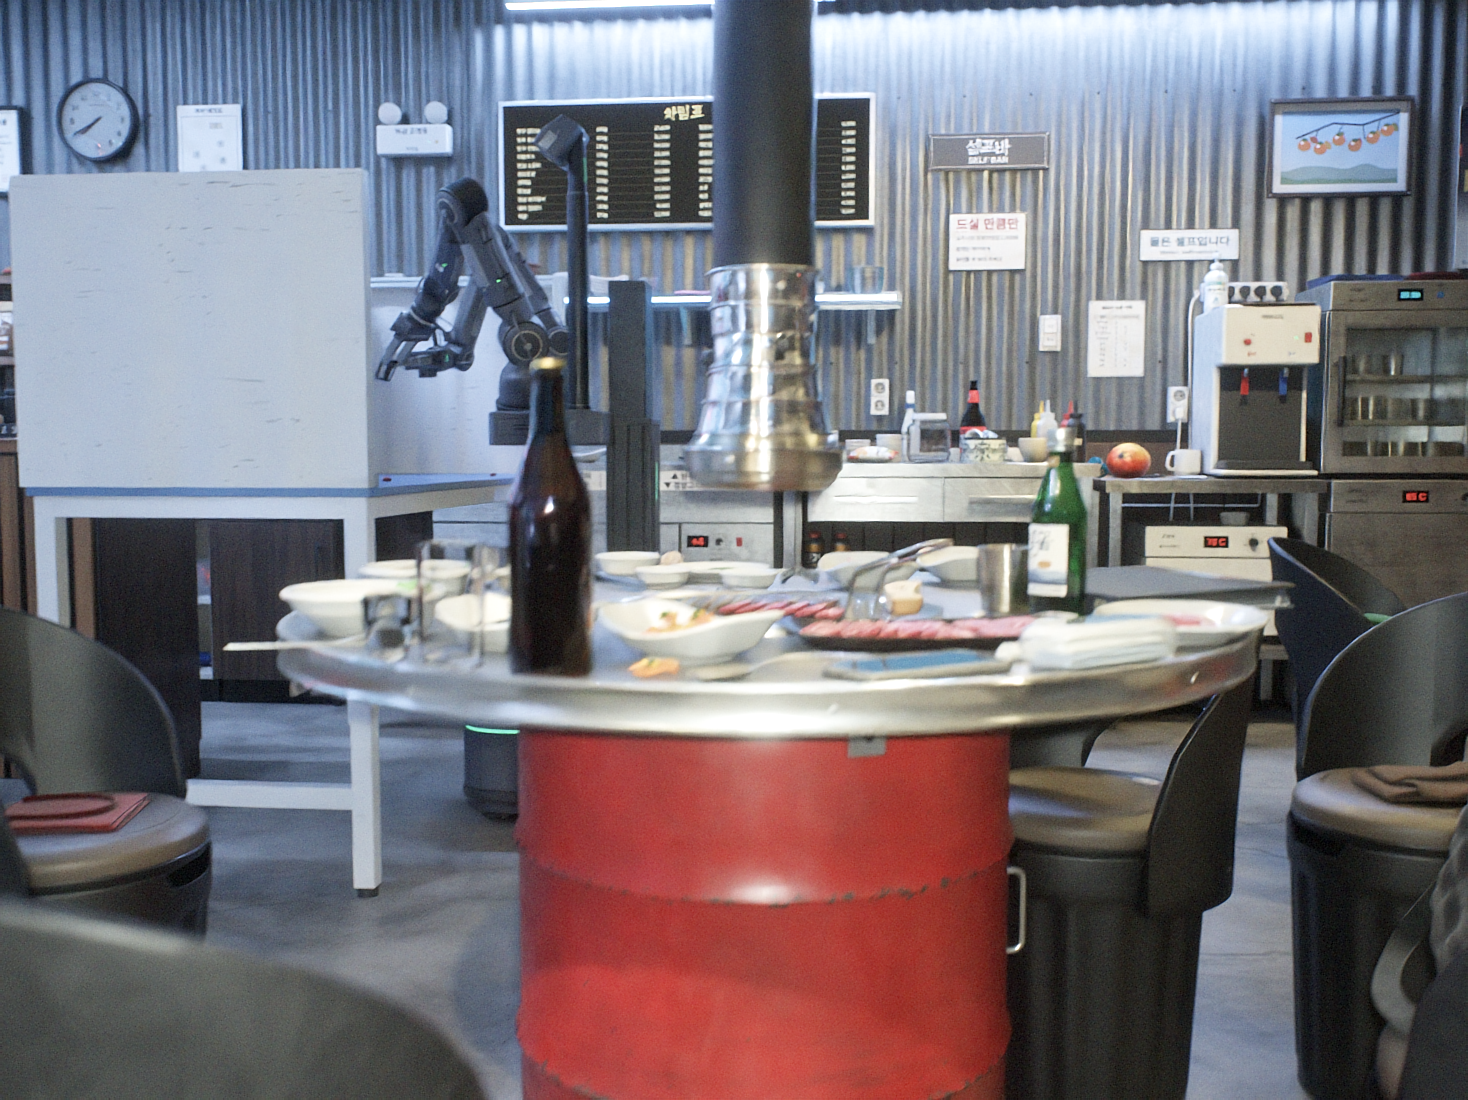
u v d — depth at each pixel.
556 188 4.986
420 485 3.024
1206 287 4.748
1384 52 4.762
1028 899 1.805
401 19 5.068
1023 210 4.907
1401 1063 1.085
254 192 2.695
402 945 2.537
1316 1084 1.923
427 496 3.101
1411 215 4.783
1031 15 4.847
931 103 4.916
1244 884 2.895
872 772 1.409
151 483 2.759
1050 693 1.172
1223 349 4.433
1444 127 4.751
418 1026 0.724
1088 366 4.916
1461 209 4.758
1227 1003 2.272
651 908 1.426
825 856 1.401
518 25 5.020
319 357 2.711
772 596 1.674
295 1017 0.672
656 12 4.973
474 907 2.748
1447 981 0.955
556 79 5.016
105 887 1.649
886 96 4.928
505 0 4.920
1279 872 2.977
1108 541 4.454
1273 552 2.938
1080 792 1.905
